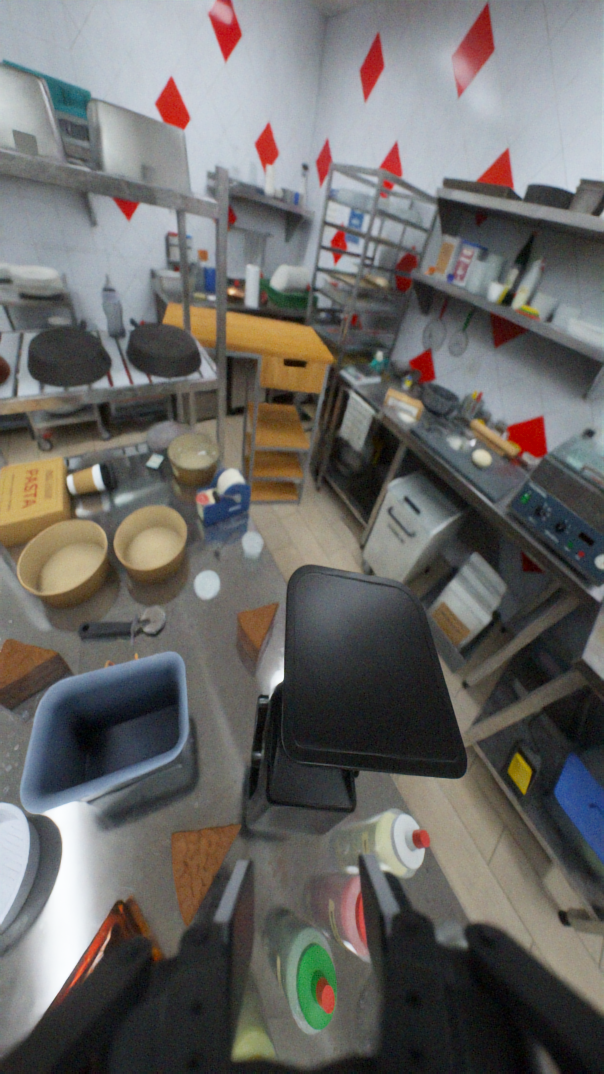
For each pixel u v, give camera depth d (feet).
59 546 2.186
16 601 1.928
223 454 3.963
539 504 3.732
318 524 7.347
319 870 1.425
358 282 5.529
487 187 4.378
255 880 1.360
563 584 3.597
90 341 2.812
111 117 2.003
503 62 4.542
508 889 3.678
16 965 1.080
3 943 1.104
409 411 5.546
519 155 4.639
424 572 6.913
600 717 4.773
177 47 5.931
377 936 0.264
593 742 4.471
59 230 6.394
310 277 9.594
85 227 6.611
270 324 6.026
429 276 5.424
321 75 7.501
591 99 3.876
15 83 1.691
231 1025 0.233
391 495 5.240
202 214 2.398
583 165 4.078
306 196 8.940
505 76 4.560
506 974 0.185
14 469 2.387
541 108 4.304
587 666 2.728
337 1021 1.151
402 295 6.518
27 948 1.109
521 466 5.262
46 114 1.816
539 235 4.655
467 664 5.681
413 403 5.525
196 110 6.611
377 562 5.977
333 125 7.537
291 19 6.658
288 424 6.988
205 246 8.217
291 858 1.433
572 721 4.575
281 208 8.808
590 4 3.695
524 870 3.830
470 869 3.737
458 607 5.279
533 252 4.767
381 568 5.912
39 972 1.081
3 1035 0.986
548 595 5.407
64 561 2.147
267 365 5.244
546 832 3.597
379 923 0.253
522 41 4.307
